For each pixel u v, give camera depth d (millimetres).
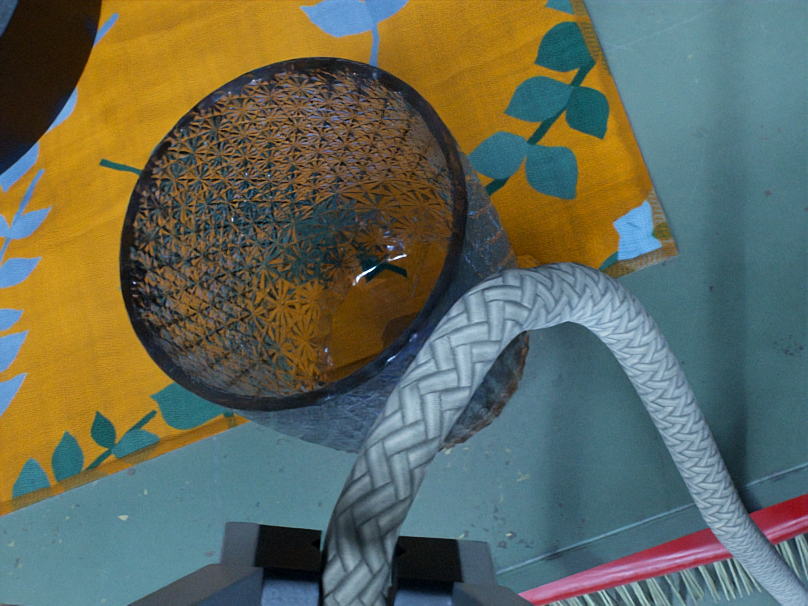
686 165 436
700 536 662
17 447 480
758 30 442
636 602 723
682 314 423
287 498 446
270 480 449
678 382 328
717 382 414
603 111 449
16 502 474
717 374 415
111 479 467
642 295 429
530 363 434
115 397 474
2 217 509
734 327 417
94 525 464
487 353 242
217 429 459
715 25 447
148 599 205
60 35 501
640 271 431
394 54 478
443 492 430
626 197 438
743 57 441
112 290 486
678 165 437
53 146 511
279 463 450
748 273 421
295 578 221
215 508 452
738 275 421
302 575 221
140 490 463
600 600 729
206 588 211
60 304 491
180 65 504
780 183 425
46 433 478
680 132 440
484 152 457
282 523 444
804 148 426
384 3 485
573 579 674
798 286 415
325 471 444
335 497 441
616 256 433
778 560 458
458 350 239
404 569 224
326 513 440
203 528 452
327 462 445
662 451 413
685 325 422
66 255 495
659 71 448
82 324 486
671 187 436
